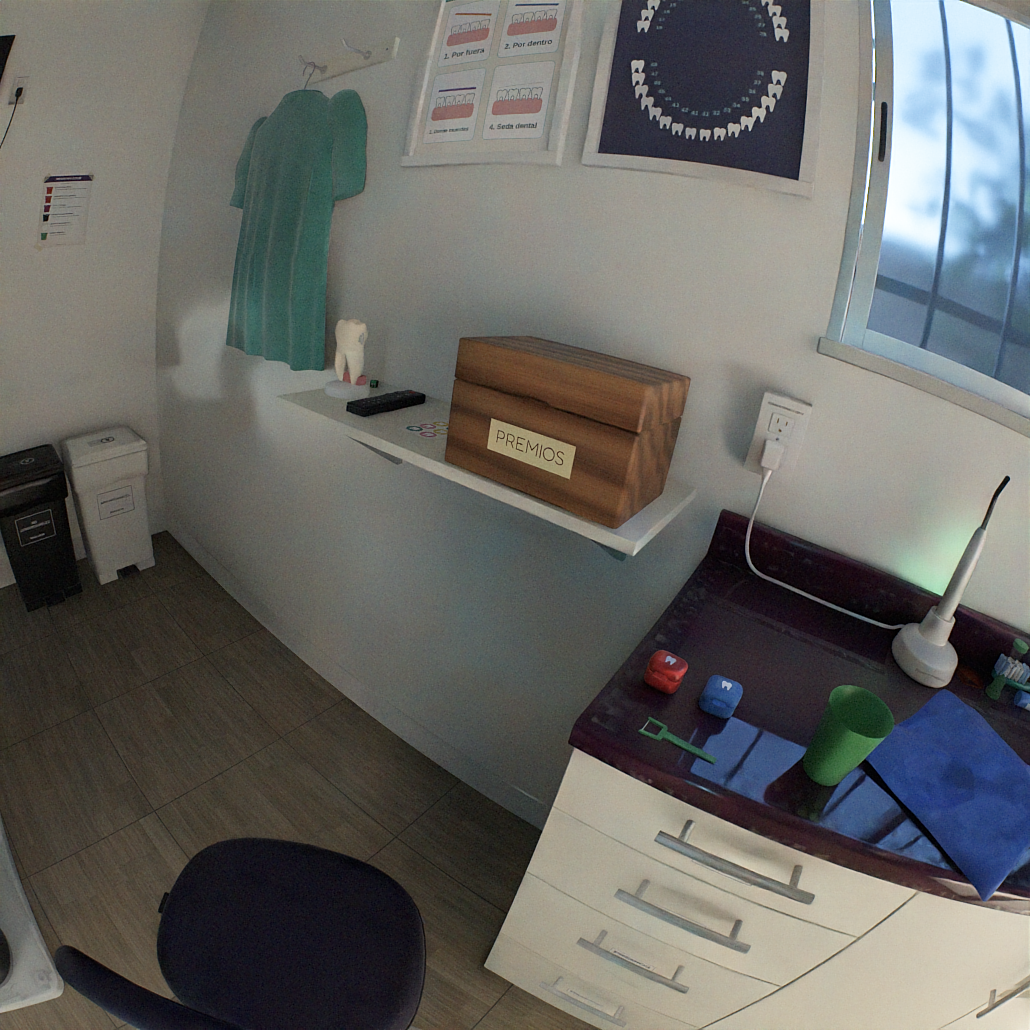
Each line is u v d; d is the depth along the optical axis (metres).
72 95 1.032
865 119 0.493
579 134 0.738
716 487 0.779
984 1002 0.216
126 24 1.022
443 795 1.262
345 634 1.451
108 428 1.740
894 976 0.307
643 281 0.759
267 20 1.072
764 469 0.674
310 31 0.989
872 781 0.371
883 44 0.451
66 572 1.528
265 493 1.516
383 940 0.517
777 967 0.398
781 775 0.386
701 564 0.740
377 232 1.024
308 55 1.013
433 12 0.775
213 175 1.359
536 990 0.708
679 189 0.684
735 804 0.364
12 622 1.327
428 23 0.811
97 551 1.636
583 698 1.026
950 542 0.584
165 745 1.165
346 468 1.255
